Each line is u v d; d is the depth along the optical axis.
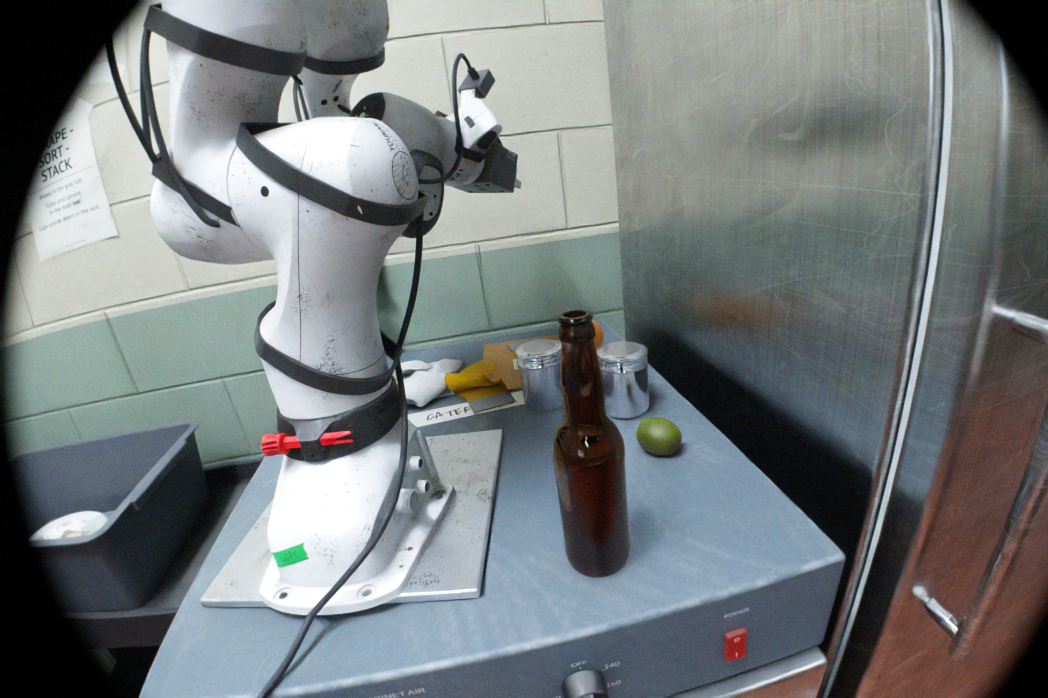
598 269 1.093
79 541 0.597
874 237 0.383
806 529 0.434
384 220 0.359
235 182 0.343
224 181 0.345
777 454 0.592
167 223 0.374
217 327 0.969
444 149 0.633
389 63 0.857
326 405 0.421
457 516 0.493
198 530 0.892
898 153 0.340
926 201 0.329
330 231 0.352
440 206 0.632
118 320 0.916
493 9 0.856
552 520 0.489
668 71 0.673
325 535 0.393
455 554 0.443
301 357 0.400
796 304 0.505
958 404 0.332
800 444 0.541
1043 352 0.329
